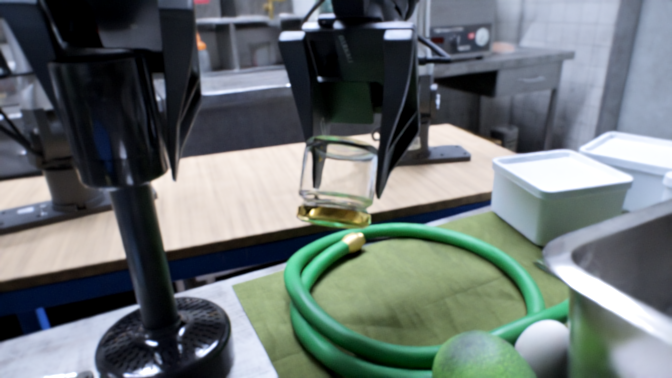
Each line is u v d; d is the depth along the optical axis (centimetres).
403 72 33.5
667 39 216.5
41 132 55.6
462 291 45.7
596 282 20.8
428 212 65.1
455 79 227.7
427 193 66.7
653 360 19.6
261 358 38.3
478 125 278.0
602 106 237.9
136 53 30.4
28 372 37.8
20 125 128.8
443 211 65.7
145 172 29.4
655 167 55.4
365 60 35.6
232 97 152.4
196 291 47.5
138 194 30.9
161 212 63.7
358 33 33.6
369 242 55.7
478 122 277.3
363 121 41.5
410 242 55.0
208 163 82.2
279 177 74.6
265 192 69.1
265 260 59.1
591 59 238.2
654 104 227.7
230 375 36.7
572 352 24.1
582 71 244.1
